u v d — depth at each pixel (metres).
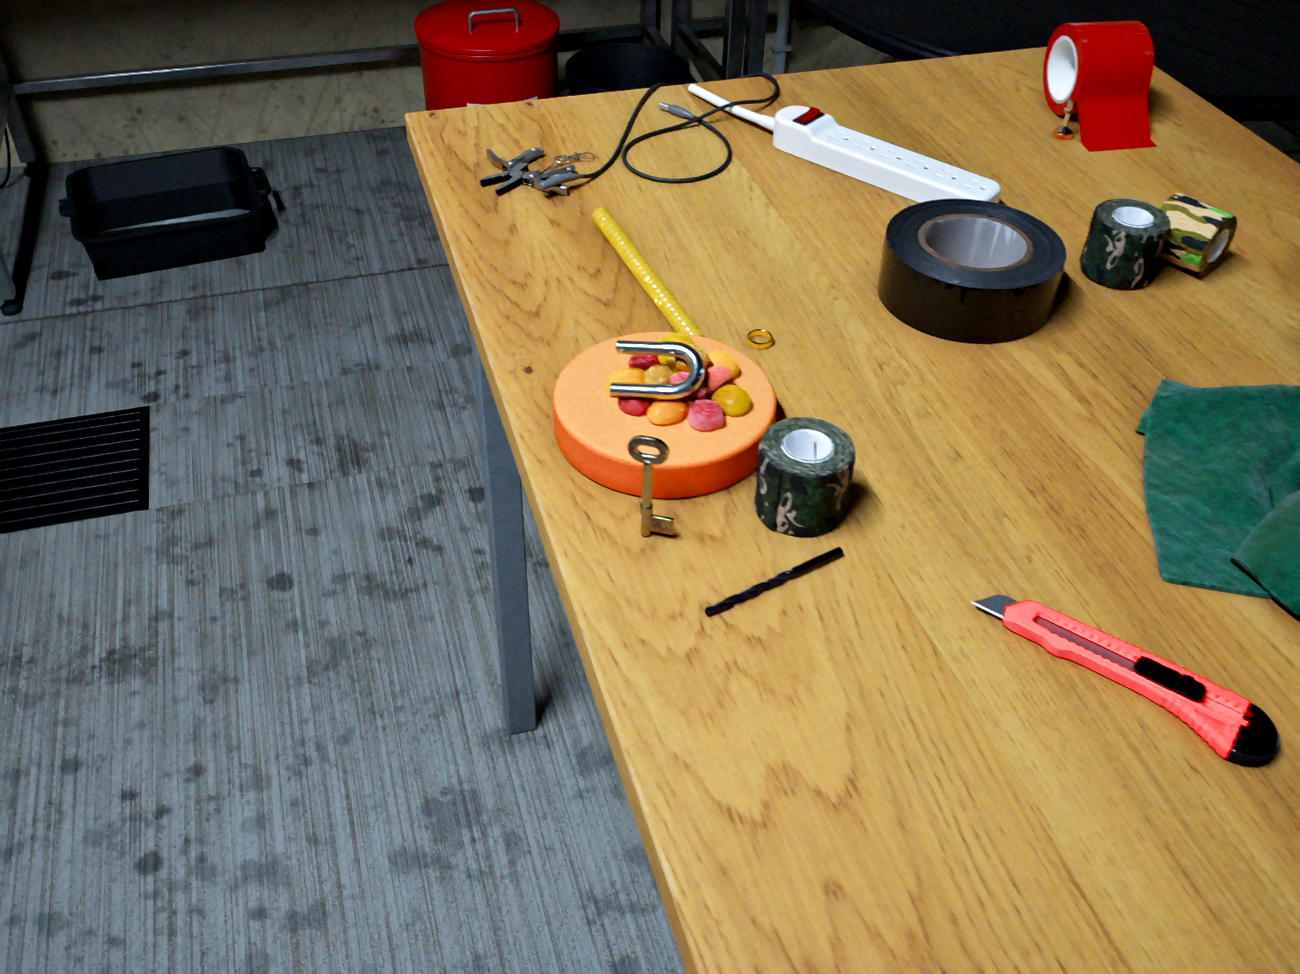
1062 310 0.969
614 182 1.112
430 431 2.270
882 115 1.229
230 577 1.981
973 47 1.827
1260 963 0.563
